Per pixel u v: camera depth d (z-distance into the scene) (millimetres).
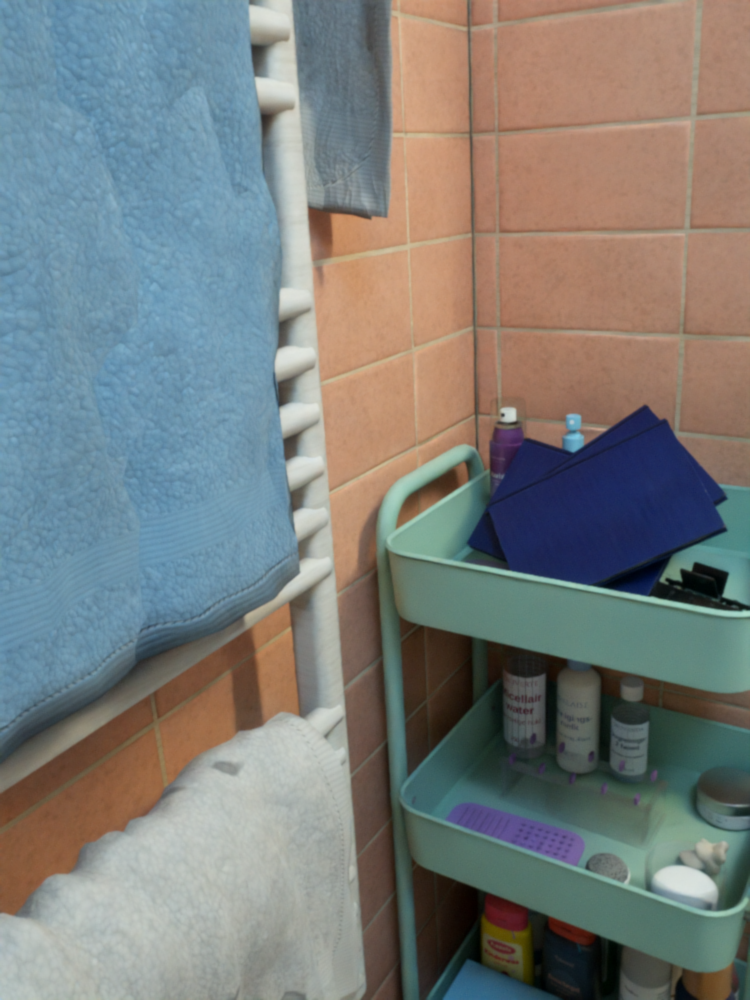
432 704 1086
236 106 494
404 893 1015
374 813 998
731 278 890
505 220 993
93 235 419
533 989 1084
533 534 875
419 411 966
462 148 972
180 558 491
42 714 429
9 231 374
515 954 1114
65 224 405
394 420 924
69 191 407
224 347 514
